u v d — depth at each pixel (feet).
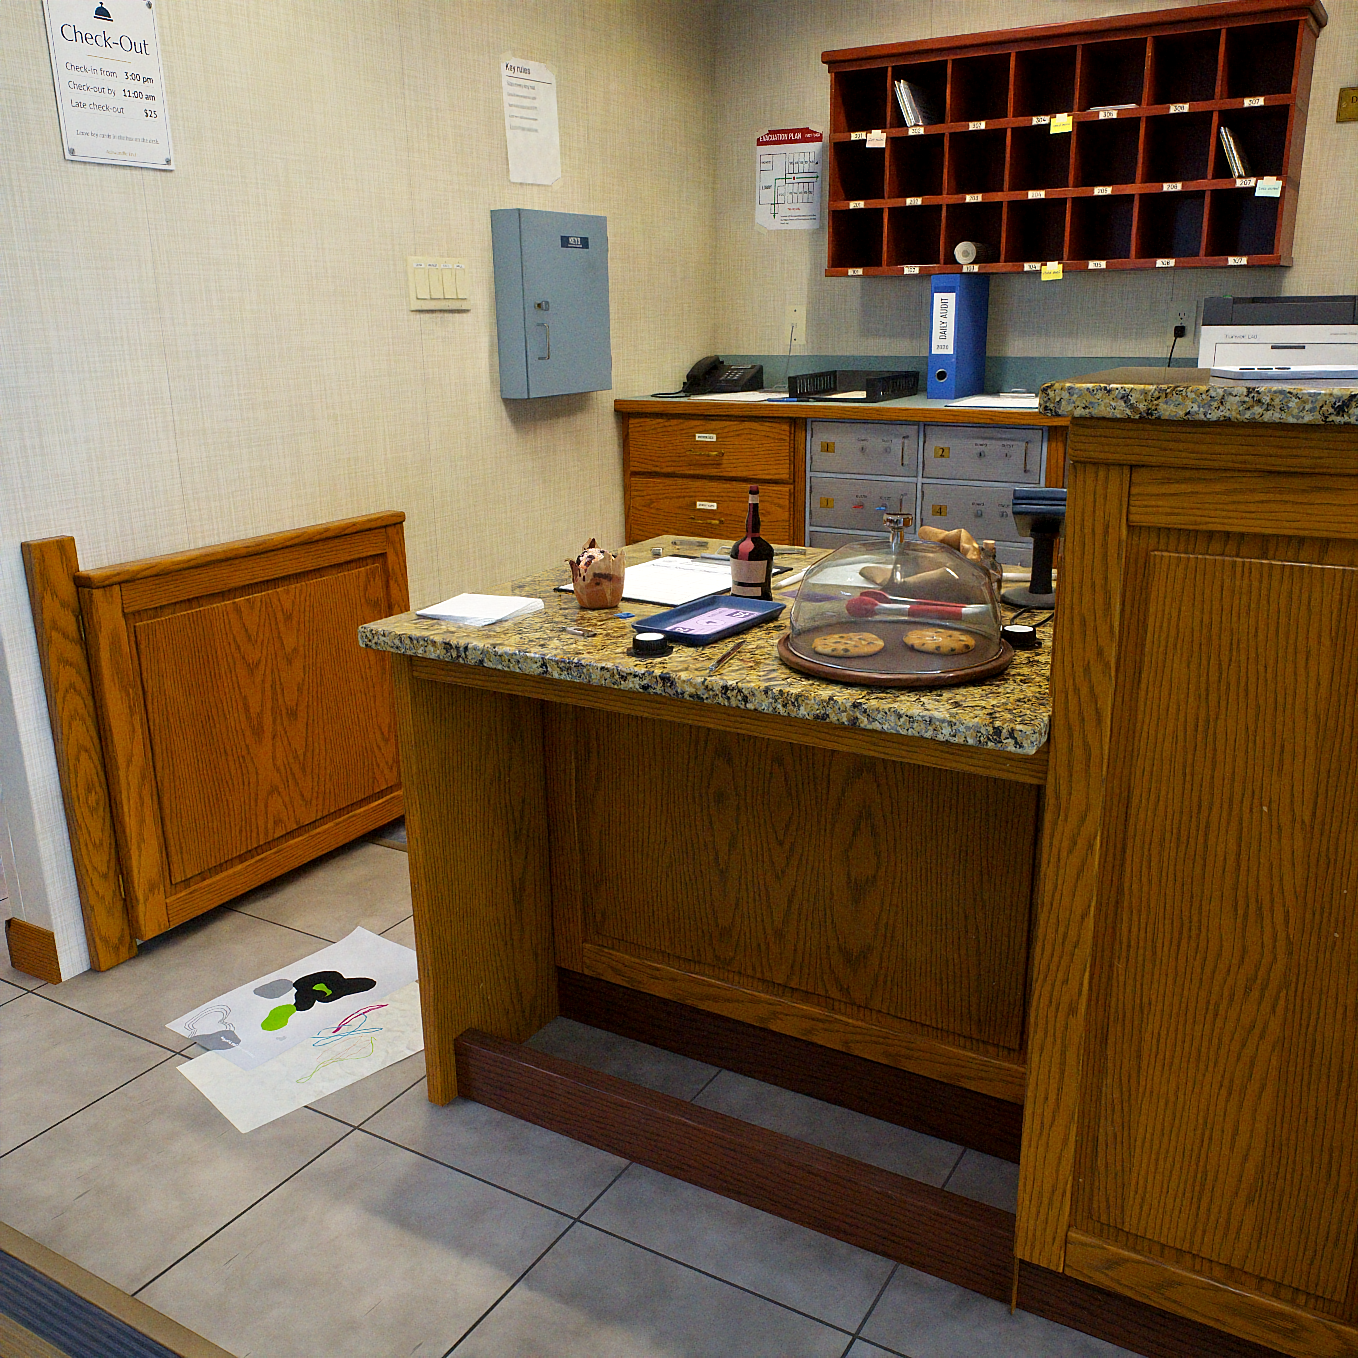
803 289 12.557
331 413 8.777
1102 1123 4.487
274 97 8.020
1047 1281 4.887
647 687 4.807
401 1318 4.988
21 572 6.991
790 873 6.045
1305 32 9.296
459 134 9.500
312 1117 6.242
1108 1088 4.441
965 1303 5.020
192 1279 5.207
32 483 6.978
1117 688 4.096
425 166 9.240
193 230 7.642
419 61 9.051
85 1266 5.287
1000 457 10.144
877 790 5.690
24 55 6.630
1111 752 4.159
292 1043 6.838
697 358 12.903
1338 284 10.227
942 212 10.837
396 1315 5.004
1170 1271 4.484
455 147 9.482
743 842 6.140
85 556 7.312
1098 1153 4.526
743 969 6.336
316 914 8.346
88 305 7.123
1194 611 3.889
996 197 10.568
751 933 6.254
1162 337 10.994
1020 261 11.063
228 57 7.692
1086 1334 4.861
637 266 11.757
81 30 6.863
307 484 8.675
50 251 6.892
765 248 12.652
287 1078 6.549
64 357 7.041
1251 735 3.895
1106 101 10.722
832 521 11.035
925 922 5.736
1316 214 10.182
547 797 6.700
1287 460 3.602
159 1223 5.530
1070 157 10.211
